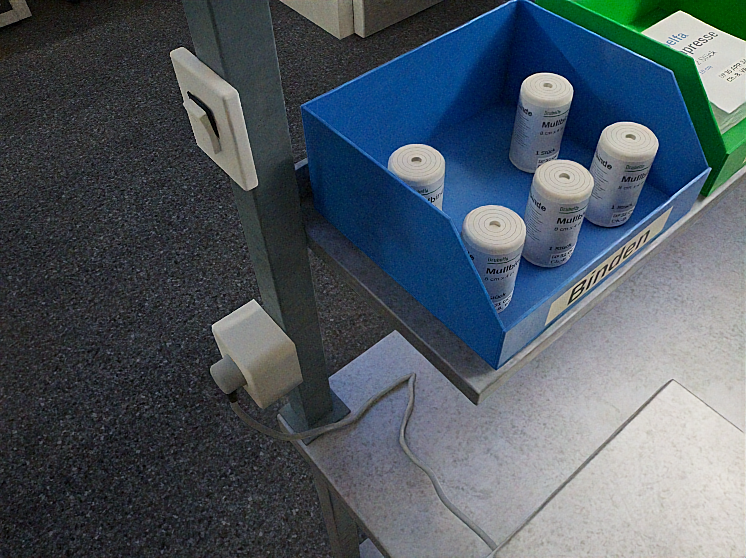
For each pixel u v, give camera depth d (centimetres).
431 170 46.8
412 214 43.2
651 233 50.9
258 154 45.4
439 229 41.5
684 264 94.0
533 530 60.5
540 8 56.1
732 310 88.6
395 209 44.7
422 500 72.9
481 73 60.4
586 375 82.7
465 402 80.6
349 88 49.9
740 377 82.0
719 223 99.1
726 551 58.9
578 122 59.4
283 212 51.0
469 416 79.4
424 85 55.8
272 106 43.6
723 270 93.2
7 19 303.8
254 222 51.0
